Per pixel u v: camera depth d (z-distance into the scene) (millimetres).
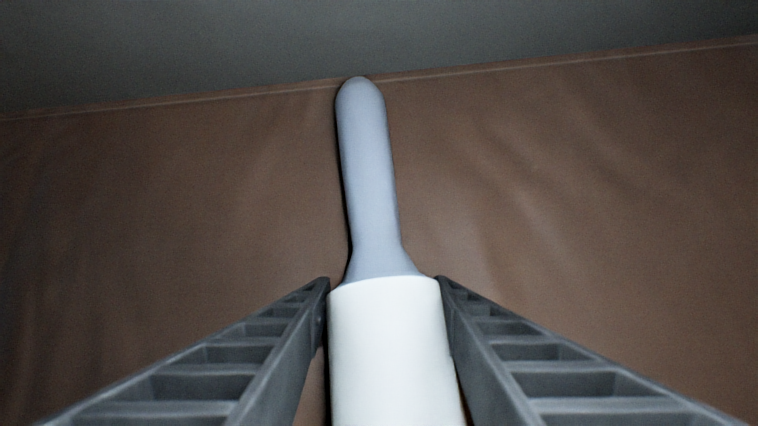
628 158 167
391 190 142
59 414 57
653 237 152
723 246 148
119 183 184
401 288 109
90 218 178
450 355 109
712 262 146
